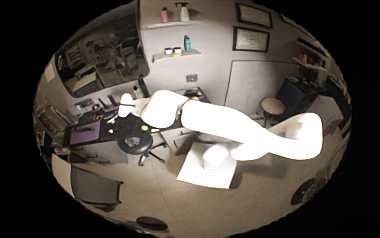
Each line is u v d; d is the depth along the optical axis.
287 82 1.337
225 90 1.335
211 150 0.548
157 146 1.513
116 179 1.256
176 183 1.265
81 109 1.002
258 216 0.770
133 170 1.372
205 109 0.245
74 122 0.936
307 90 1.134
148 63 0.860
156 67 0.912
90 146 0.874
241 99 1.527
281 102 1.479
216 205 1.027
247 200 1.026
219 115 0.233
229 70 1.105
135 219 0.794
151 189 1.198
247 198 1.048
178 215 0.930
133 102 0.407
